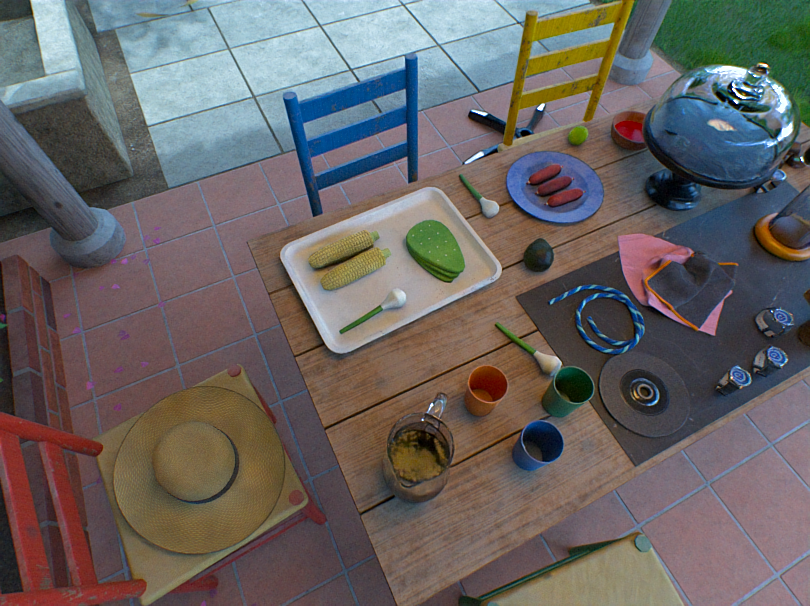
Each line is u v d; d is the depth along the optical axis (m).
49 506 1.357
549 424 0.830
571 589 1.045
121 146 2.244
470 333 1.030
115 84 2.595
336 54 2.759
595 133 1.355
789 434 1.695
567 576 1.058
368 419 0.932
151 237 2.076
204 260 2.021
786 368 0.999
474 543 0.826
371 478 0.877
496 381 0.907
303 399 1.725
